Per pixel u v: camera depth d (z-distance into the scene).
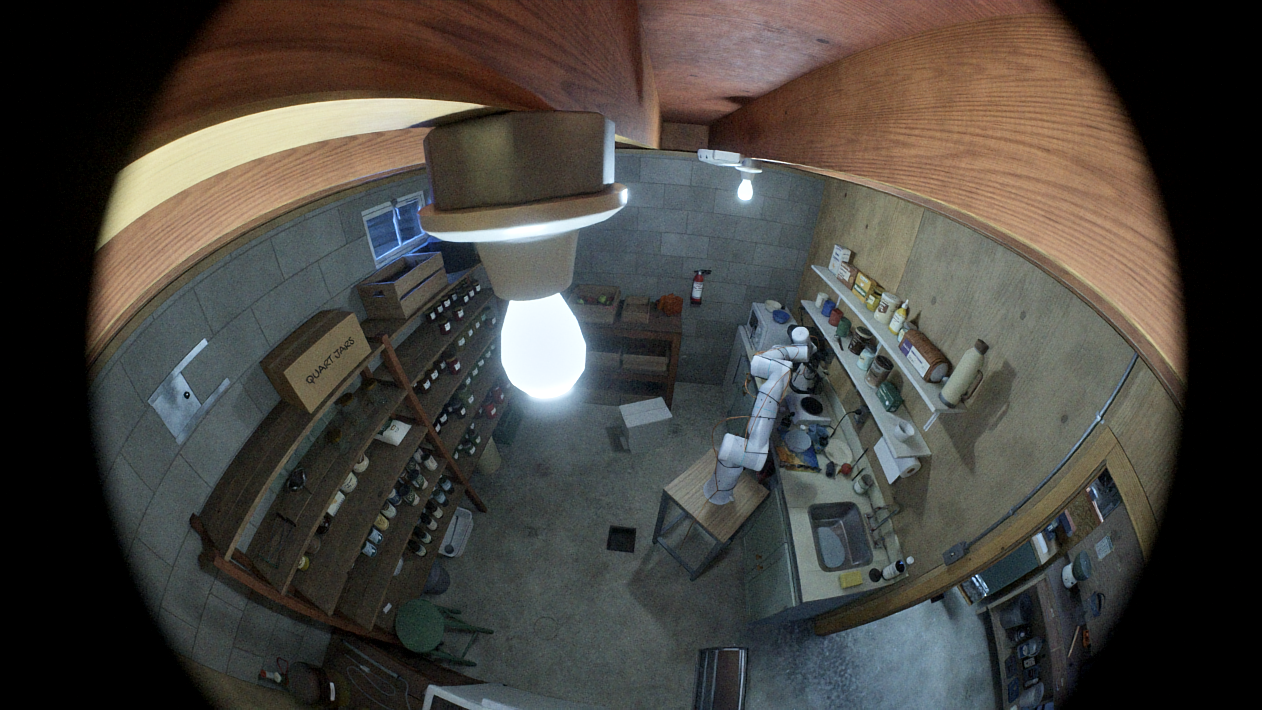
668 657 1.375
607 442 2.754
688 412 3.080
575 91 0.143
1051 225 0.084
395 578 1.237
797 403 1.852
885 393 1.211
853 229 1.698
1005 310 0.623
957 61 0.112
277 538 0.561
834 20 0.208
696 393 3.304
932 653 0.969
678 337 2.498
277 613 0.469
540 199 0.114
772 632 1.453
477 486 2.287
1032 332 0.500
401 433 1.345
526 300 0.162
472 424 2.181
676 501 1.467
